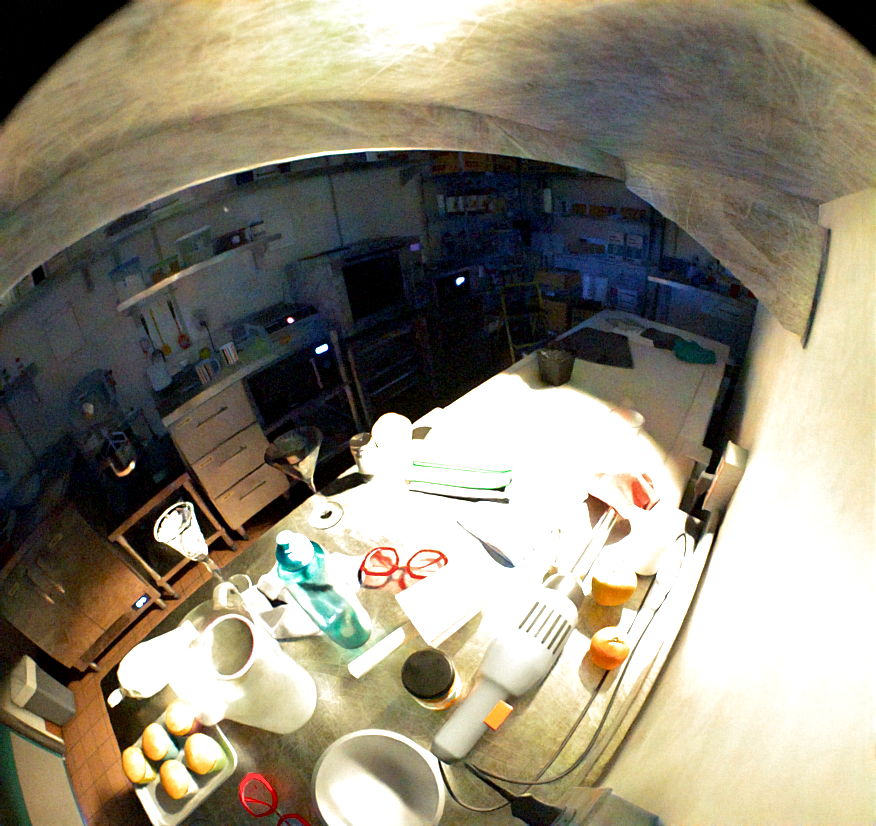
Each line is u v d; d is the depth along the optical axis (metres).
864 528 0.091
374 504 0.714
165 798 0.275
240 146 0.086
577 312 2.962
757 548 0.256
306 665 0.476
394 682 0.457
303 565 0.364
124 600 1.226
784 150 0.094
